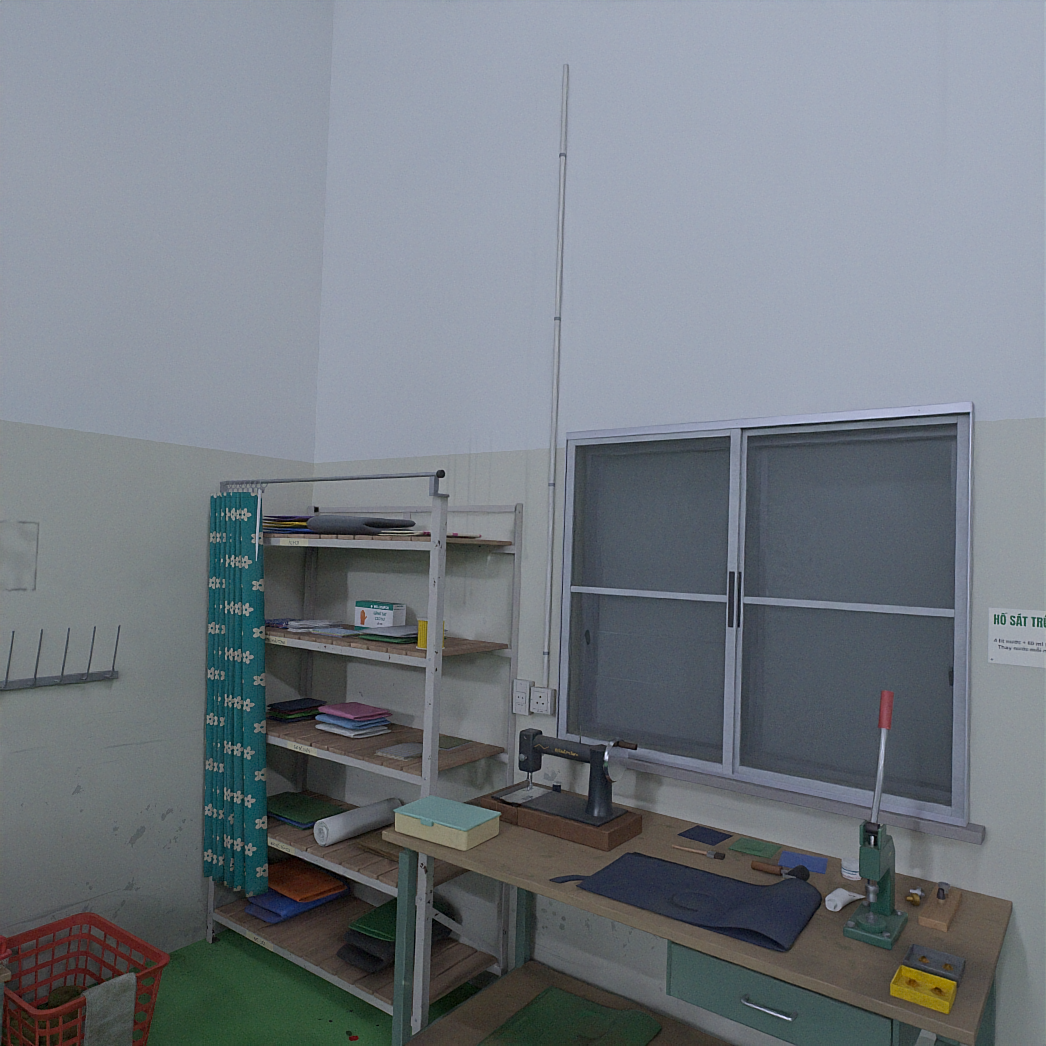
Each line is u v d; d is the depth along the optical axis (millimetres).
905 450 2126
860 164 2246
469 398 3085
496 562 2965
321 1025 2654
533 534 2869
